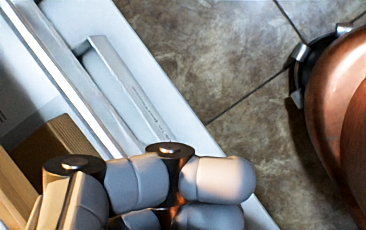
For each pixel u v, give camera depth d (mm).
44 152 606
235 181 109
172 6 1142
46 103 669
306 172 1168
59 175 96
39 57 340
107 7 1045
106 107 660
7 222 281
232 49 1142
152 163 108
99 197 92
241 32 1133
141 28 1158
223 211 118
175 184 111
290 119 1152
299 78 1010
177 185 112
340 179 901
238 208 121
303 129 1152
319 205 1177
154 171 107
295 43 1123
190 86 1167
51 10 1060
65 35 1066
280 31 1123
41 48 341
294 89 1140
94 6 1048
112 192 101
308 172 1167
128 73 1036
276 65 1136
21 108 673
